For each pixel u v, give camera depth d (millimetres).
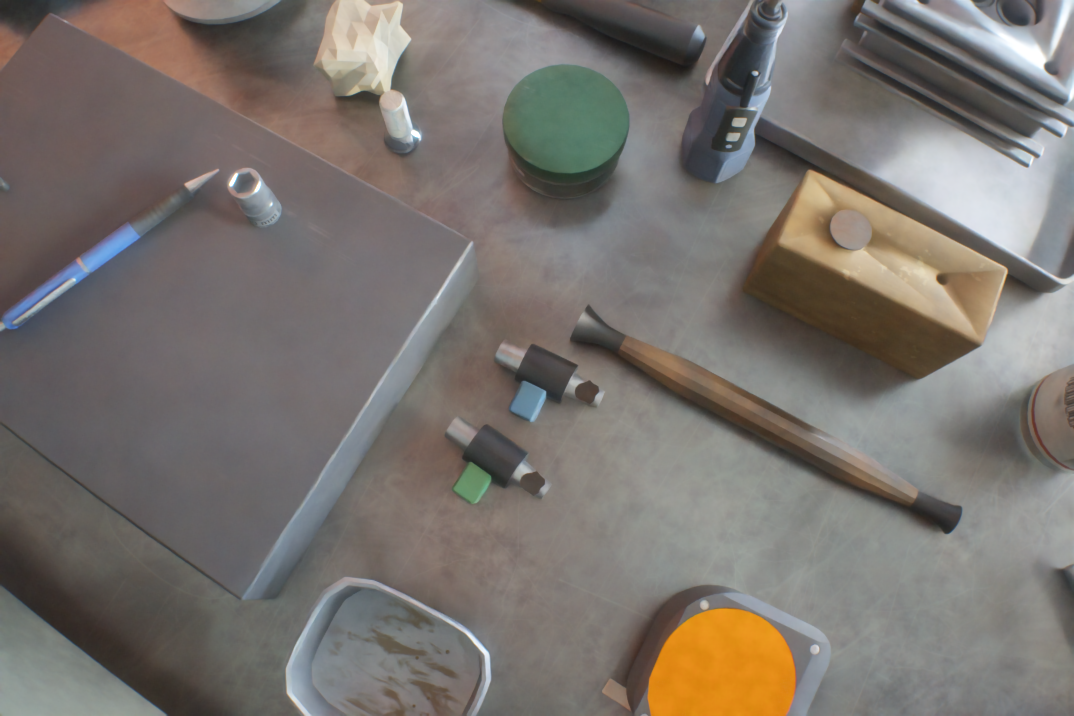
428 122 478
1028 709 388
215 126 422
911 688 393
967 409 431
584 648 399
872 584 407
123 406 381
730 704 350
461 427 412
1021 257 432
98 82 430
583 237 458
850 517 416
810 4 498
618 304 447
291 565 400
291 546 384
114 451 375
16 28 501
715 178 456
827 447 408
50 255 402
